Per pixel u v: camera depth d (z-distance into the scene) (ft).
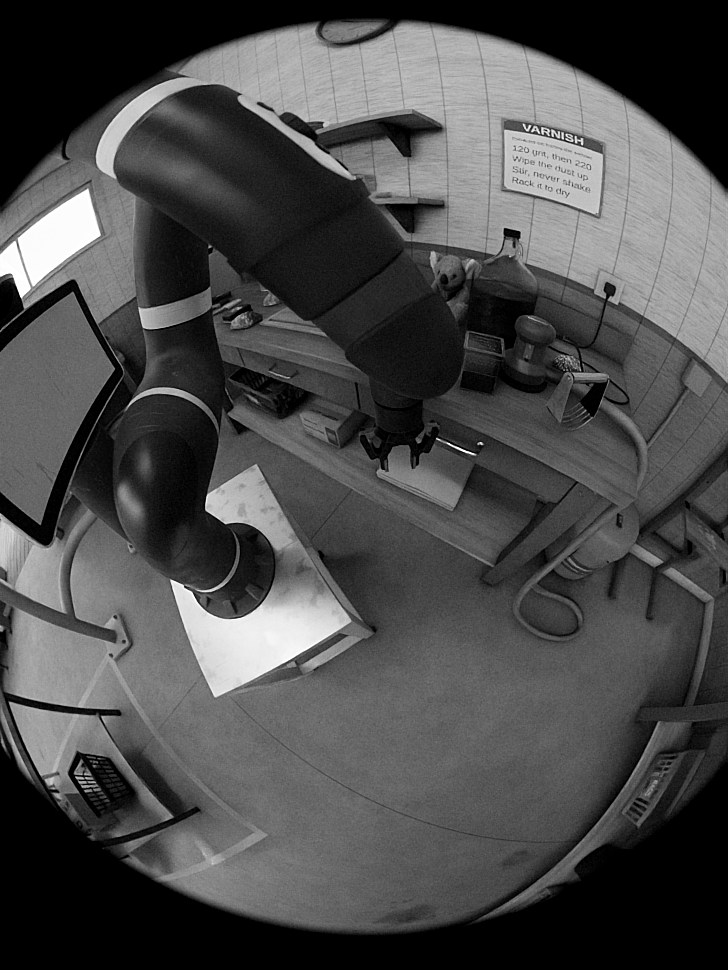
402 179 1.753
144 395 0.735
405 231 2.316
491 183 1.382
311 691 2.883
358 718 2.646
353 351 0.561
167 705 2.525
